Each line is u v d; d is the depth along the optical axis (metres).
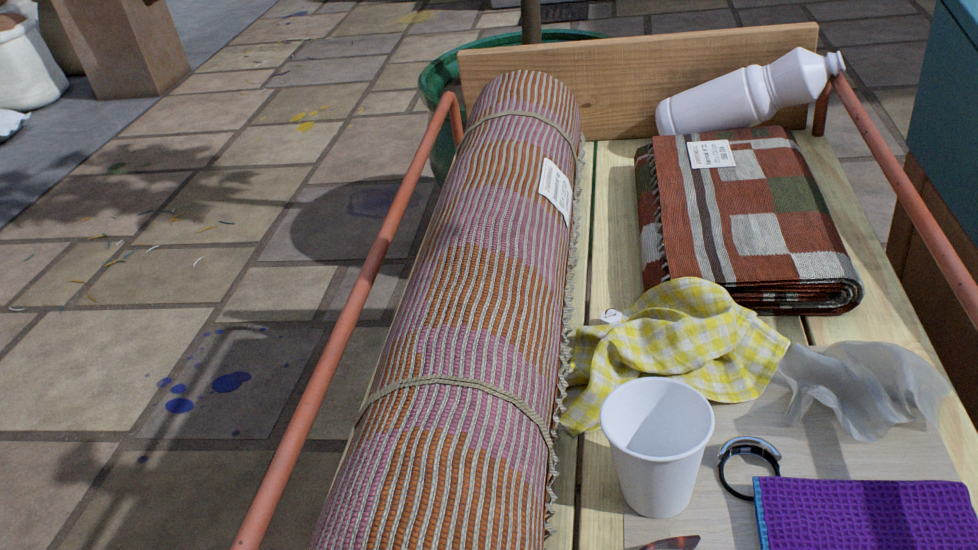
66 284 2.056
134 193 2.472
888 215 1.847
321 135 2.677
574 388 0.760
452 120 1.193
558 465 0.687
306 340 1.726
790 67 1.010
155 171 2.605
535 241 0.736
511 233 0.728
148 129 2.926
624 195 1.063
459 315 0.622
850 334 0.779
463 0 3.875
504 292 0.655
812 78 1.003
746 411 0.711
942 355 1.052
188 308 1.892
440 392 0.553
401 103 2.829
